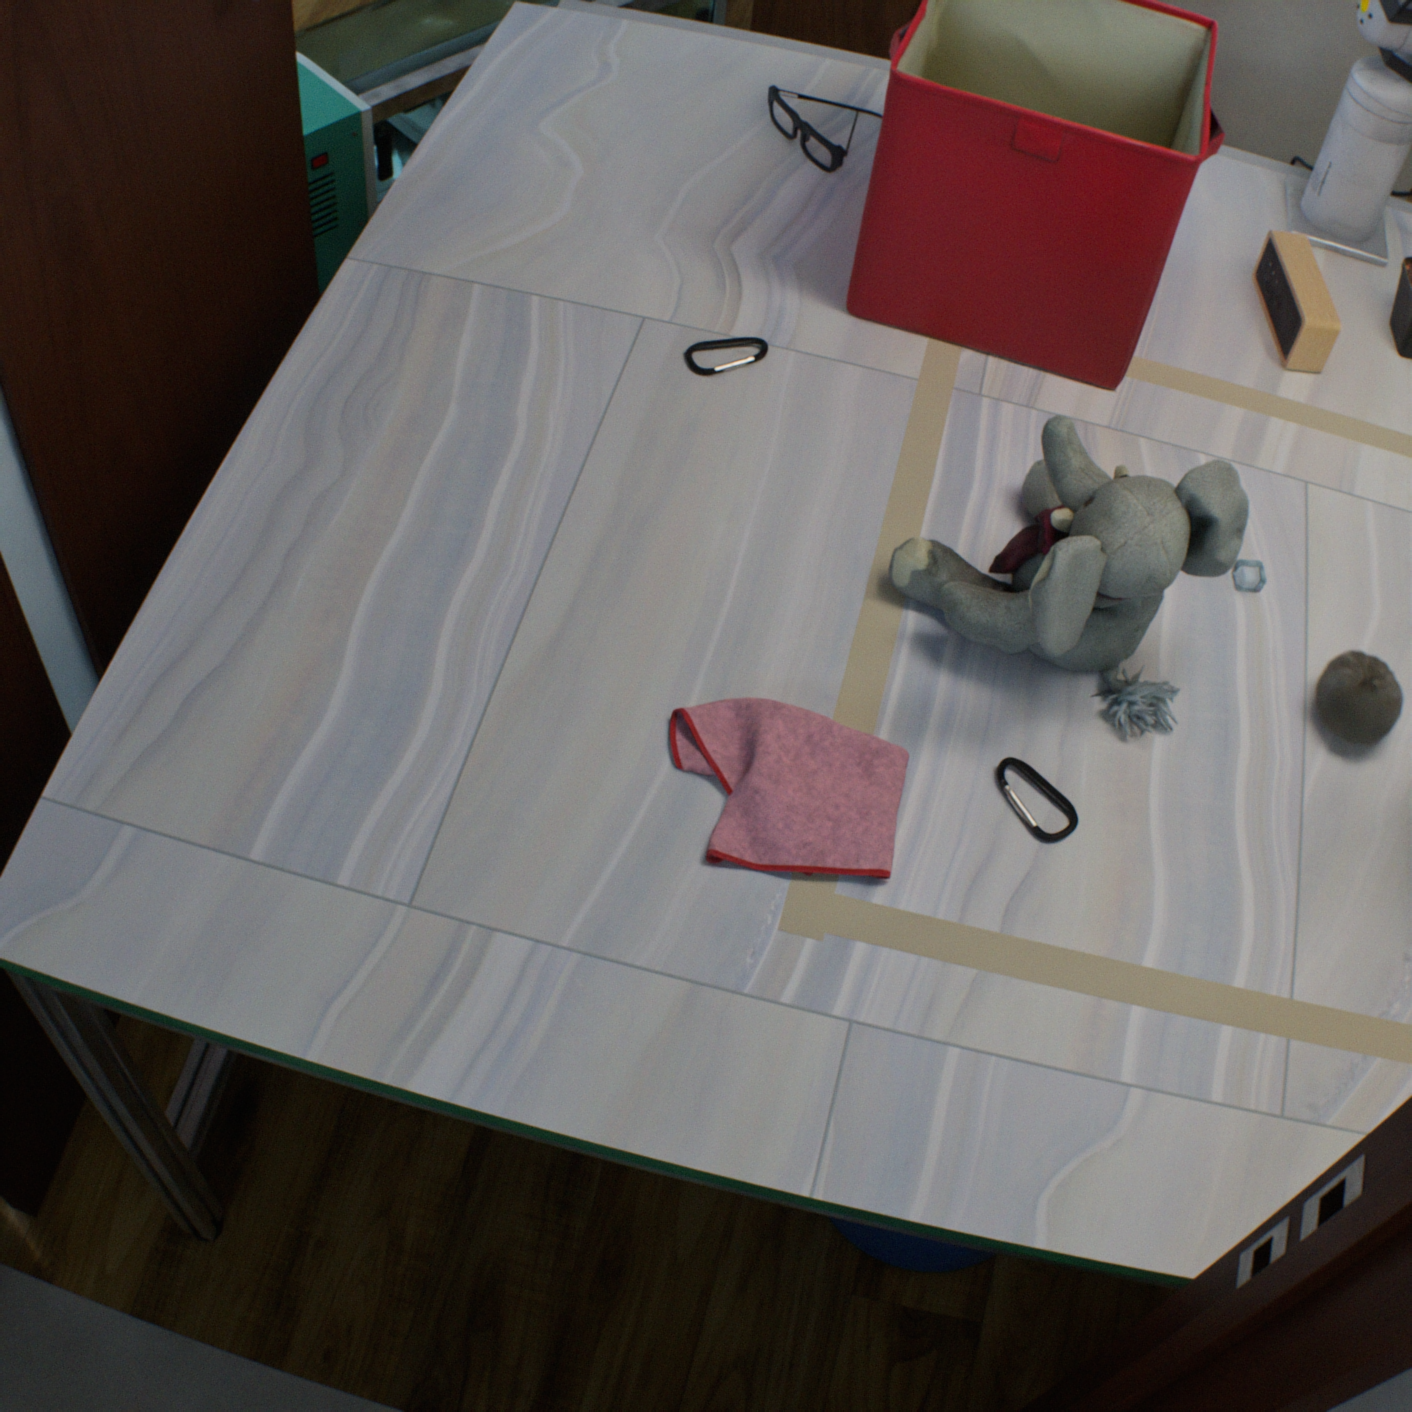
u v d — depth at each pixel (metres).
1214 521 1.197
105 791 1.188
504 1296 1.709
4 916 1.119
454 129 1.687
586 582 1.339
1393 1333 0.595
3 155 1.151
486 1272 1.724
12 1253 1.669
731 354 1.509
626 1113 1.081
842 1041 1.124
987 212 1.406
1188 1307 0.886
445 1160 1.795
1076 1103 1.109
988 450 1.465
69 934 1.117
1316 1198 0.736
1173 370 1.554
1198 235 1.690
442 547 1.349
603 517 1.381
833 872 1.191
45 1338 1.617
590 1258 1.744
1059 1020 1.145
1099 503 1.195
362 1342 1.662
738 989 1.141
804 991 1.144
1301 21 2.234
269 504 1.362
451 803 1.209
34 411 1.325
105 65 1.261
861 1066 1.114
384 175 2.501
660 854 1.199
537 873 1.182
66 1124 1.737
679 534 1.377
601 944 1.153
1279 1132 1.103
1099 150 1.317
